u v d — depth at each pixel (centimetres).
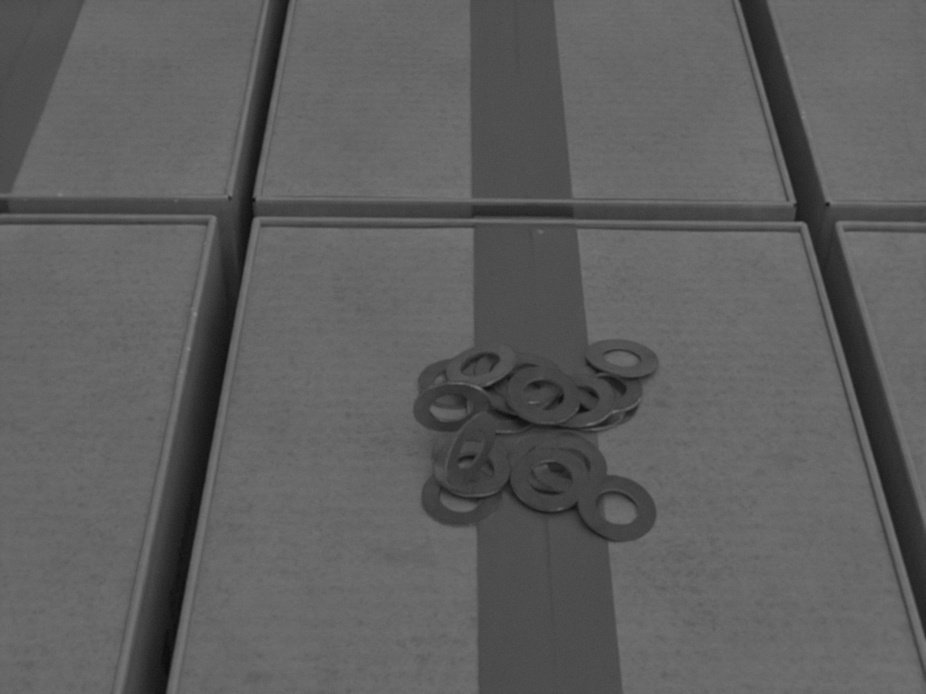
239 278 77.9
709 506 59.5
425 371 65.2
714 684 53.0
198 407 67.8
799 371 65.7
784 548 57.9
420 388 64.4
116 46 86.1
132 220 73.5
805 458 61.7
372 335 67.2
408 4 90.4
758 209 75.0
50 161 77.4
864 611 55.6
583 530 58.4
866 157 78.4
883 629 55.0
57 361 65.6
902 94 83.2
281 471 60.7
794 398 64.4
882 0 91.3
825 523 58.9
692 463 61.3
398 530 58.4
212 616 55.1
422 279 70.3
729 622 55.1
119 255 71.4
